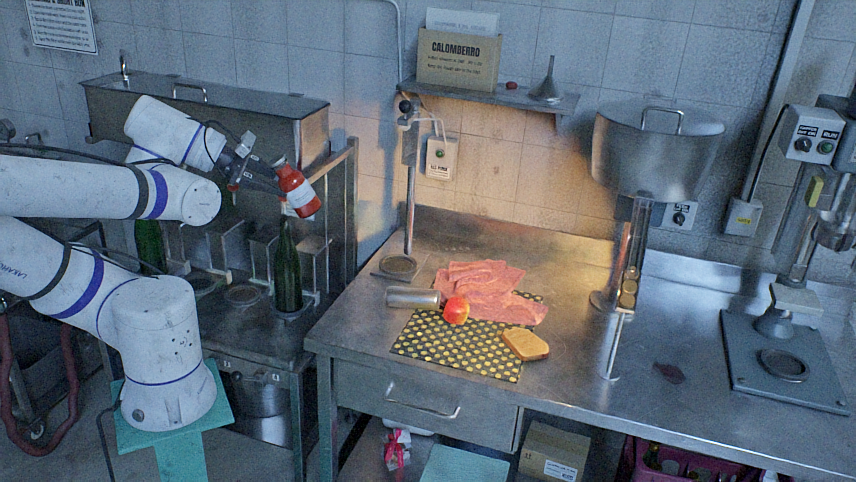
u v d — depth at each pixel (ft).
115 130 6.012
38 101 8.052
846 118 4.209
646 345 5.381
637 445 5.534
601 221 6.467
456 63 5.761
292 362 6.151
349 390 5.292
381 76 6.514
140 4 7.003
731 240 6.148
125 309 4.006
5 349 6.582
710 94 5.648
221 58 6.986
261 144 5.582
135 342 4.065
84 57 7.540
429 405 5.094
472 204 6.825
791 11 5.192
